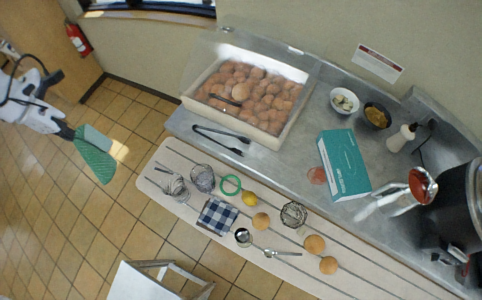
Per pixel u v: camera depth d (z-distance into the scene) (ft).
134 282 2.618
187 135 2.427
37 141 5.898
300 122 2.487
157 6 3.023
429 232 1.933
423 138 2.395
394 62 1.884
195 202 2.405
